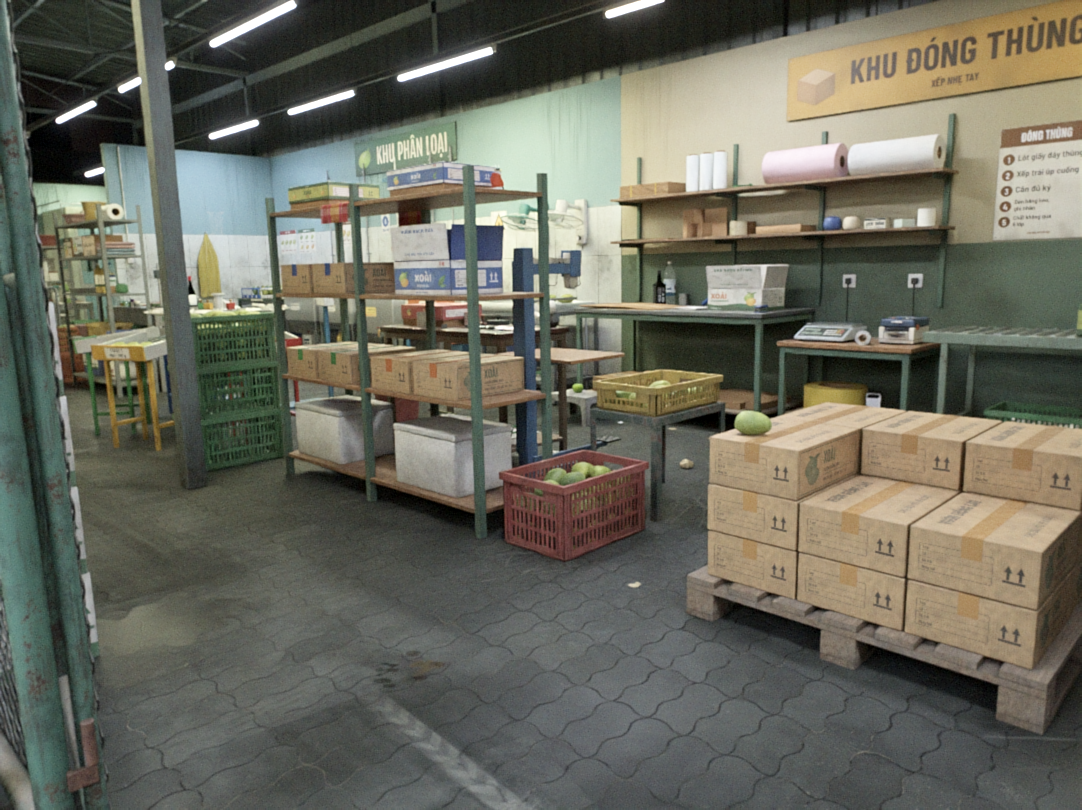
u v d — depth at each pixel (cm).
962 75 457.9
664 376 395.2
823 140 518.9
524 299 366.2
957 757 178.2
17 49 1166.3
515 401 335.2
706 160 562.2
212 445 451.2
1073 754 178.4
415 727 194.2
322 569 298.8
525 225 676.1
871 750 181.4
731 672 217.3
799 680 212.4
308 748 186.5
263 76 1021.2
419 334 453.3
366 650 234.2
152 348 496.0
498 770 176.9
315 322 899.6
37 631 131.4
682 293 615.5
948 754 179.4
